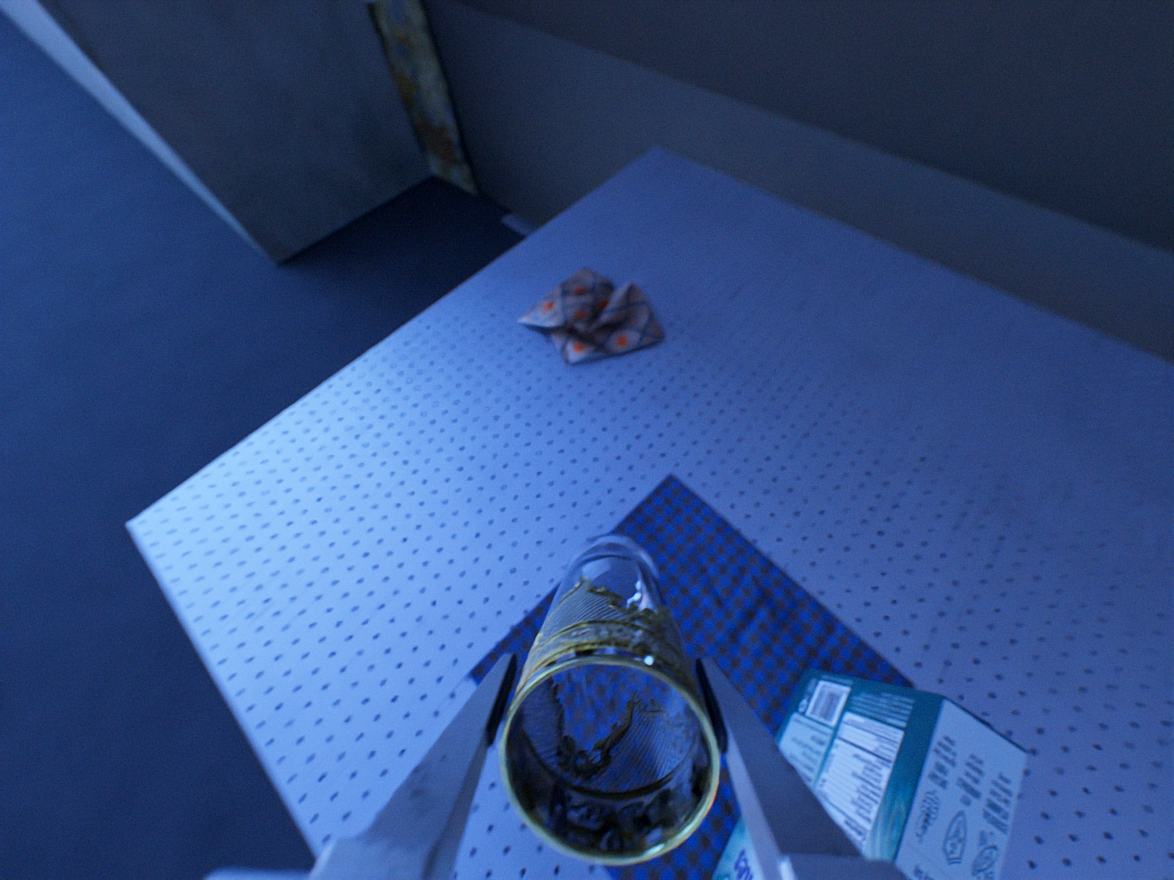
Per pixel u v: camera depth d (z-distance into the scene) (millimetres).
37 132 2690
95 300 1909
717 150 1147
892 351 647
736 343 665
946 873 228
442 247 2000
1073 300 853
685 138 1187
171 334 1790
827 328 677
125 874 969
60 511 1413
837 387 619
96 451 1522
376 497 561
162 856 982
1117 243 757
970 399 601
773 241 781
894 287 711
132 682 1159
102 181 2385
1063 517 516
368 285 1892
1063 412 585
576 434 596
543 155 1642
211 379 1664
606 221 824
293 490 571
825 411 600
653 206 841
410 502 556
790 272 737
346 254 2001
